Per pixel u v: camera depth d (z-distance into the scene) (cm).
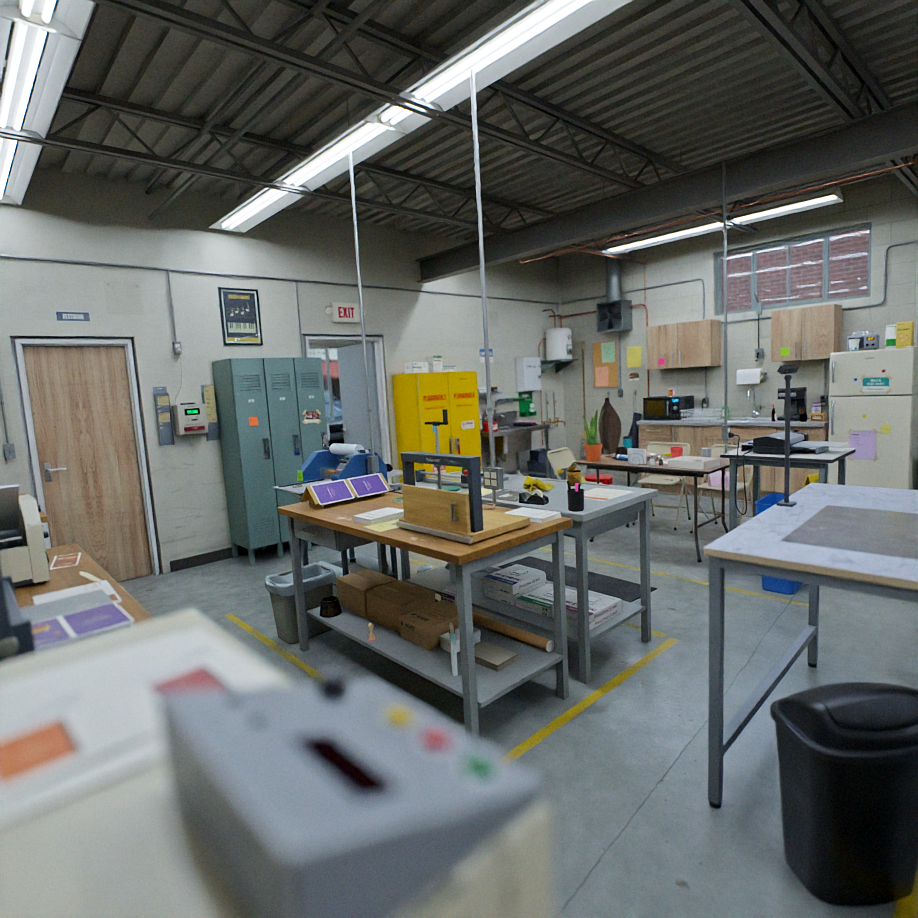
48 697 59.5
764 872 164.9
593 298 805.0
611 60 330.3
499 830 36.0
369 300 622.1
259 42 238.6
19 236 412.7
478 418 679.9
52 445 438.5
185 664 65.6
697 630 325.7
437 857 32.4
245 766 33.2
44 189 421.3
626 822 187.6
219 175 376.9
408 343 661.3
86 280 442.9
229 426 498.3
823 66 283.2
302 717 42.2
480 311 738.0
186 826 38.6
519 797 37.2
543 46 255.7
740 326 665.7
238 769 32.7
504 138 346.5
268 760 34.5
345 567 378.2
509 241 563.5
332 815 29.9
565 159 385.2
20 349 416.7
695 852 173.7
